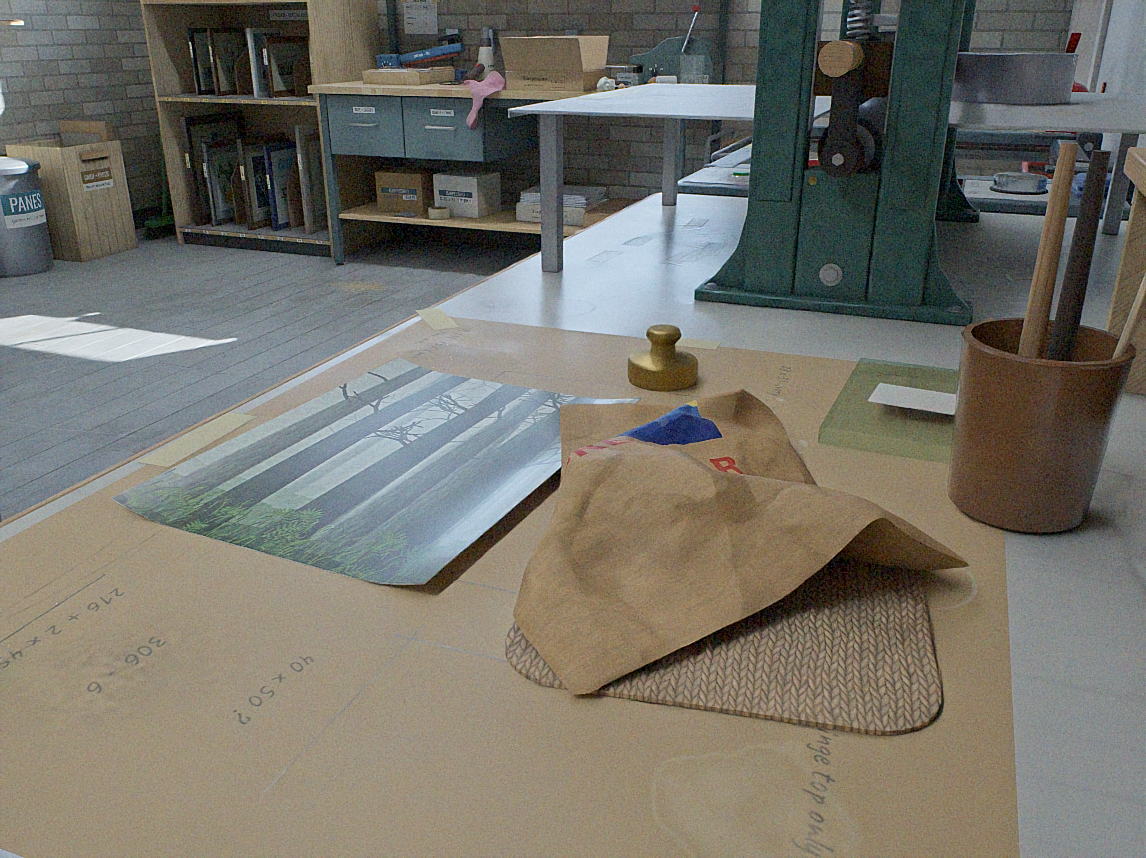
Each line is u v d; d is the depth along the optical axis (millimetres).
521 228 4634
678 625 427
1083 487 517
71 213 5035
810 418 684
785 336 864
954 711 393
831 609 456
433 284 4695
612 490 478
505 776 359
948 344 842
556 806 345
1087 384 487
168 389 3350
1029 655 428
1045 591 476
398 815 341
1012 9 4180
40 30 5172
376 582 481
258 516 548
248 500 566
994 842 330
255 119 5750
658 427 560
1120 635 442
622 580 446
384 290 4590
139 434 2983
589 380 757
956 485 550
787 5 856
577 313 933
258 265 5065
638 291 1010
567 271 1091
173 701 399
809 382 753
